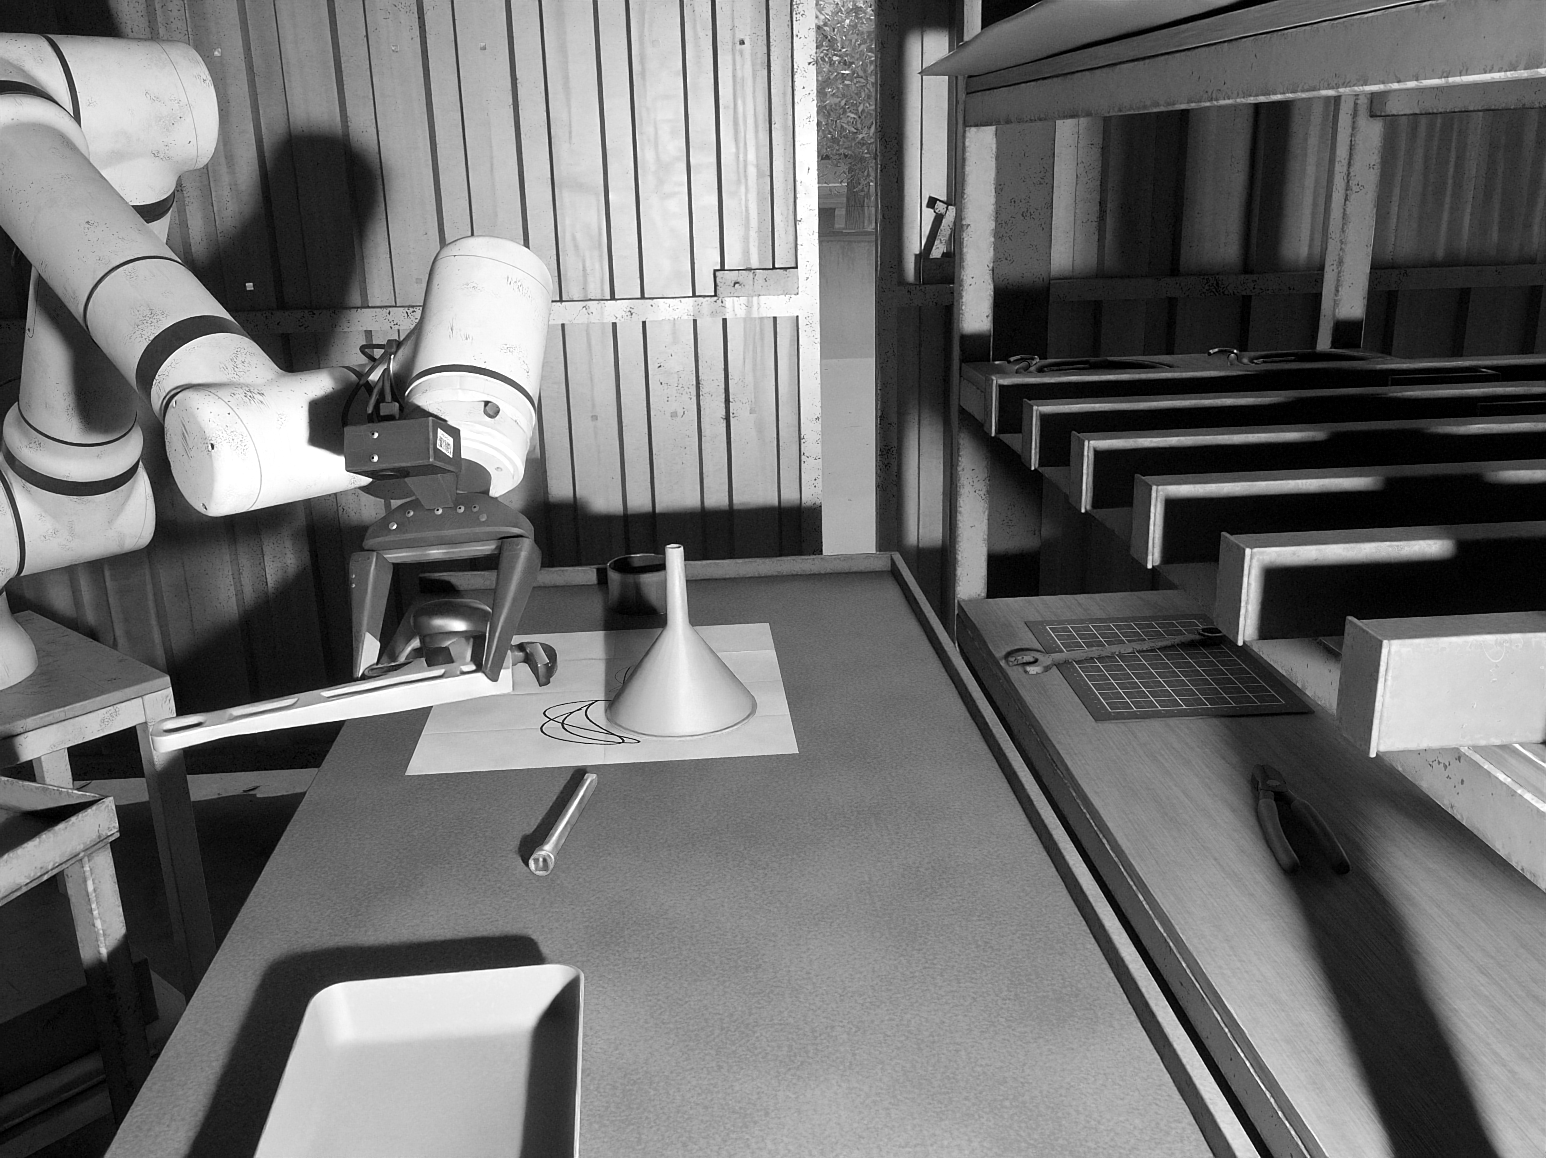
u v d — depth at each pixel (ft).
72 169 3.896
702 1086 2.519
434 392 3.284
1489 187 9.225
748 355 8.874
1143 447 3.076
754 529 9.229
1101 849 3.772
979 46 3.899
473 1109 2.459
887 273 8.948
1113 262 9.176
